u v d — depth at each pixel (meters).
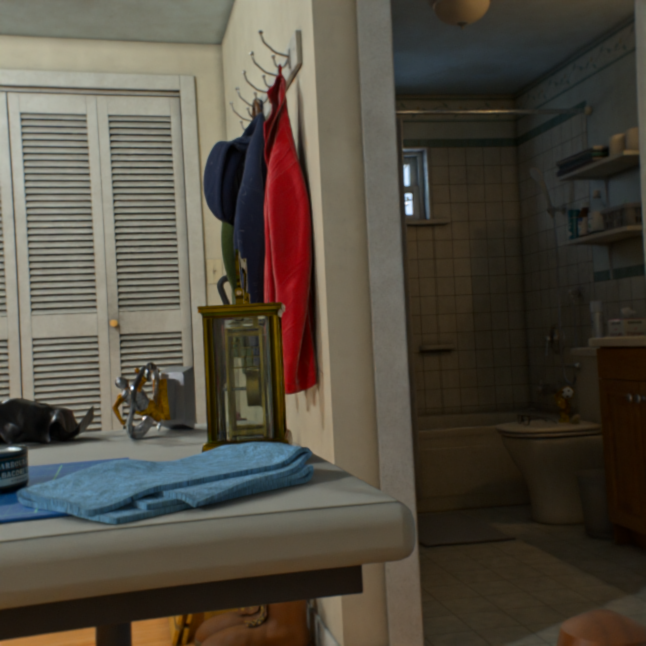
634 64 4.157
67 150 4.083
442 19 3.755
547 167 4.983
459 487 4.403
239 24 3.602
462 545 3.666
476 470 4.424
